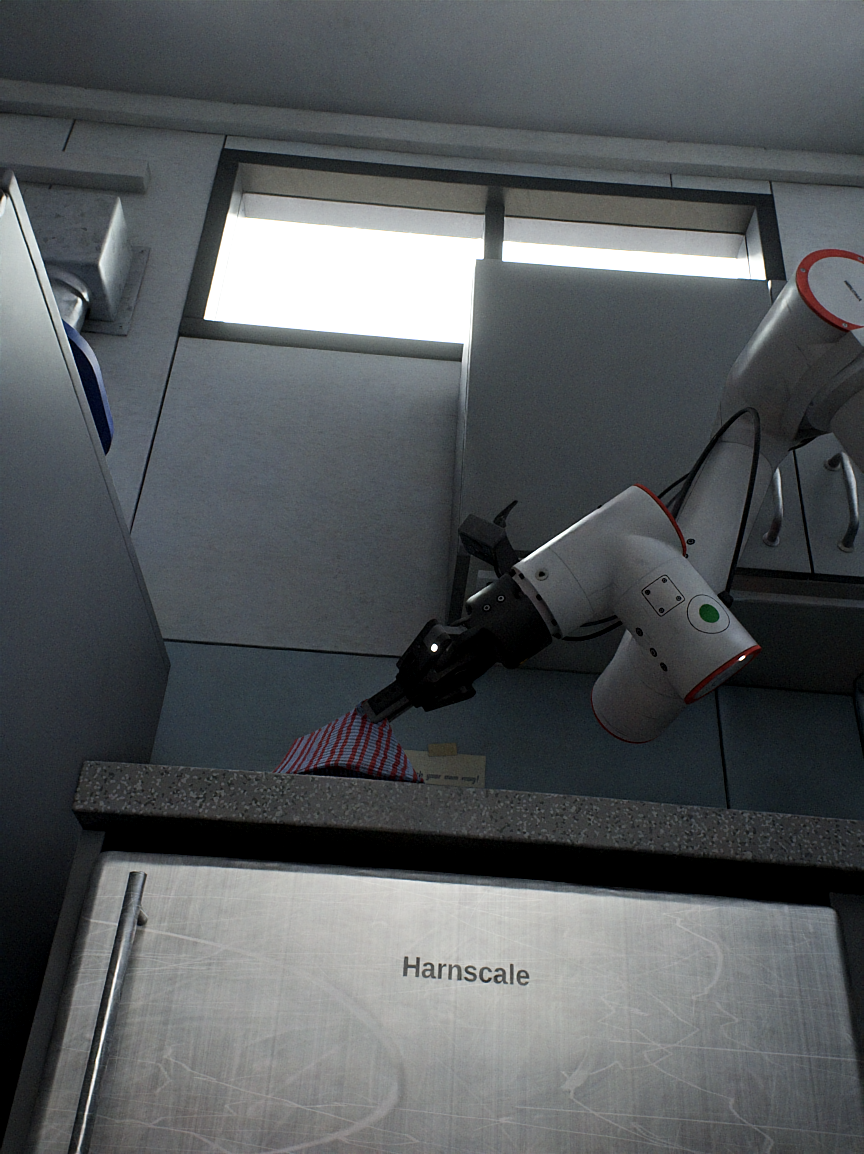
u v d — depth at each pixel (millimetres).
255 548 1689
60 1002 747
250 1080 724
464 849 843
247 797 826
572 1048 746
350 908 786
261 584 1655
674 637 923
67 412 936
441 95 2233
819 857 828
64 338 917
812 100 2205
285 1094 720
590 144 2225
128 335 1913
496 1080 732
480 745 1533
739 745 1558
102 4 2122
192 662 1577
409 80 2211
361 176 2175
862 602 1399
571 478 1418
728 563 1103
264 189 2215
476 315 1568
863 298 1095
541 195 2189
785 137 2275
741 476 1159
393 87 2225
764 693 1606
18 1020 944
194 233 2061
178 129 2213
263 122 2200
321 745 937
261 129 2201
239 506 1731
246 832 837
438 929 782
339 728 949
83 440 984
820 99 2203
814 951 791
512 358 1527
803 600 1396
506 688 1584
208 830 837
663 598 930
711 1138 722
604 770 1524
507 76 2192
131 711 1231
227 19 2130
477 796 837
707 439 1466
